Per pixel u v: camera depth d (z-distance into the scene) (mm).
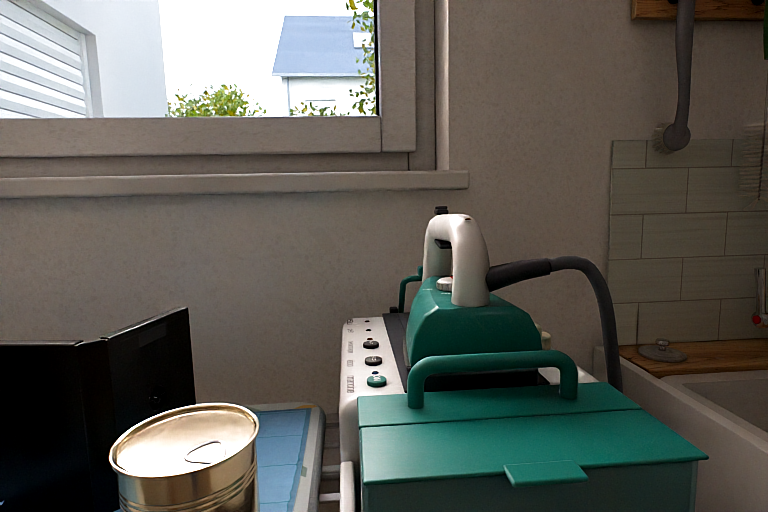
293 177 677
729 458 500
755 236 770
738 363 685
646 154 735
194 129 748
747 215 764
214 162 779
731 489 499
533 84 715
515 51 706
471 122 714
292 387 744
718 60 736
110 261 693
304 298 727
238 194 697
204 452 330
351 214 716
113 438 412
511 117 719
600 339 781
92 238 687
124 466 315
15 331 694
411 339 403
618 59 722
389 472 258
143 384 446
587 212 750
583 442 284
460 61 701
